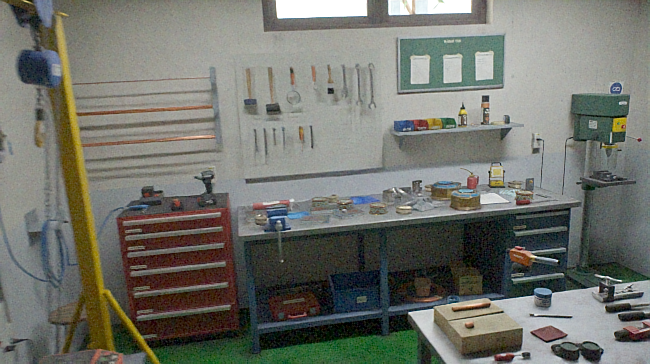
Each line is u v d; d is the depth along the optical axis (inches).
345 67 140.84
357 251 157.03
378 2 145.31
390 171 153.19
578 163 164.42
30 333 106.99
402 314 133.60
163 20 132.41
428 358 75.72
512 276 137.29
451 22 150.48
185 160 141.37
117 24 130.63
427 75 147.97
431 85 148.92
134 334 98.20
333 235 125.11
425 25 149.26
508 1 148.21
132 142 130.87
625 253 170.54
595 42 156.11
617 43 157.53
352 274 143.42
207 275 130.82
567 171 164.33
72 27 128.89
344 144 147.42
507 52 151.62
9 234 101.48
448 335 68.05
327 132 145.71
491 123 150.68
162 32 133.01
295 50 140.22
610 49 157.55
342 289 144.07
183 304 131.37
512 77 153.67
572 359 61.93
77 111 133.48
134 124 136.80
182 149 140.56
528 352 62.86
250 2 135.33
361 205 140.83
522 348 64.99
